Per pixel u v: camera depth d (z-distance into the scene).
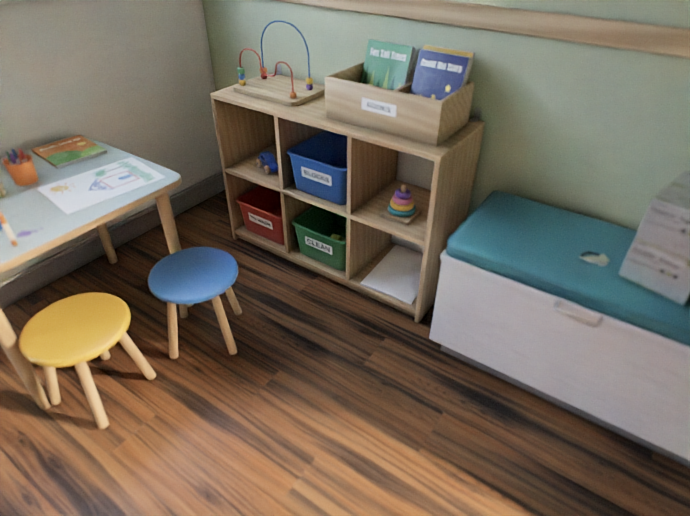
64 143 1.646
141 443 1.330
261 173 1.887
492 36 1.429
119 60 1.806
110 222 2.013
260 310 1.763
